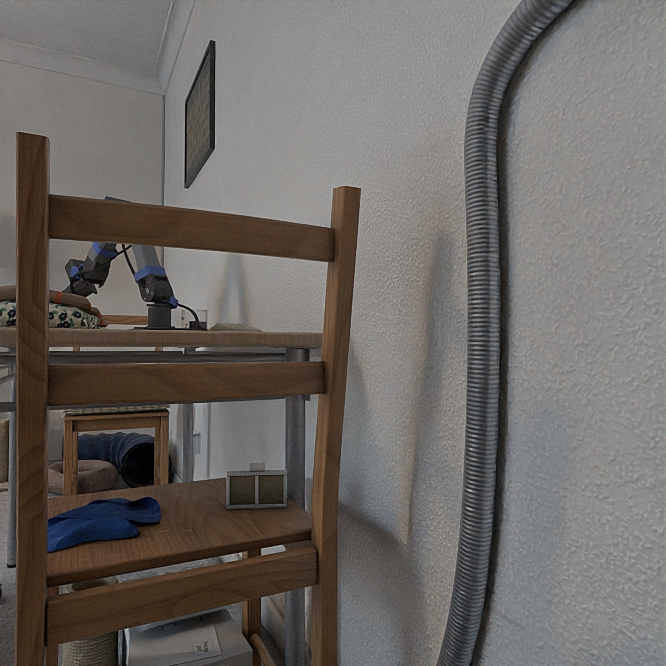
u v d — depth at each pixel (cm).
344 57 95.0
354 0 91.7
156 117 309.3
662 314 42.2
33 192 49.5
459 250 65.1
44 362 52.1
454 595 59.4
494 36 60.0
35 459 52.8
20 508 52.8
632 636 44.1
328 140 100.8
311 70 108.8
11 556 161.1
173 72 282.3
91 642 102.0
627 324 44.9
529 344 54.7
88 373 55.2
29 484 52.9
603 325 47.0
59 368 54.3
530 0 50.4
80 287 156.9
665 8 42.3
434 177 70.0
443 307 67.9
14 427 162.3
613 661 45.7
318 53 105.6
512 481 56.6
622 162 45.5
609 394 46.4
